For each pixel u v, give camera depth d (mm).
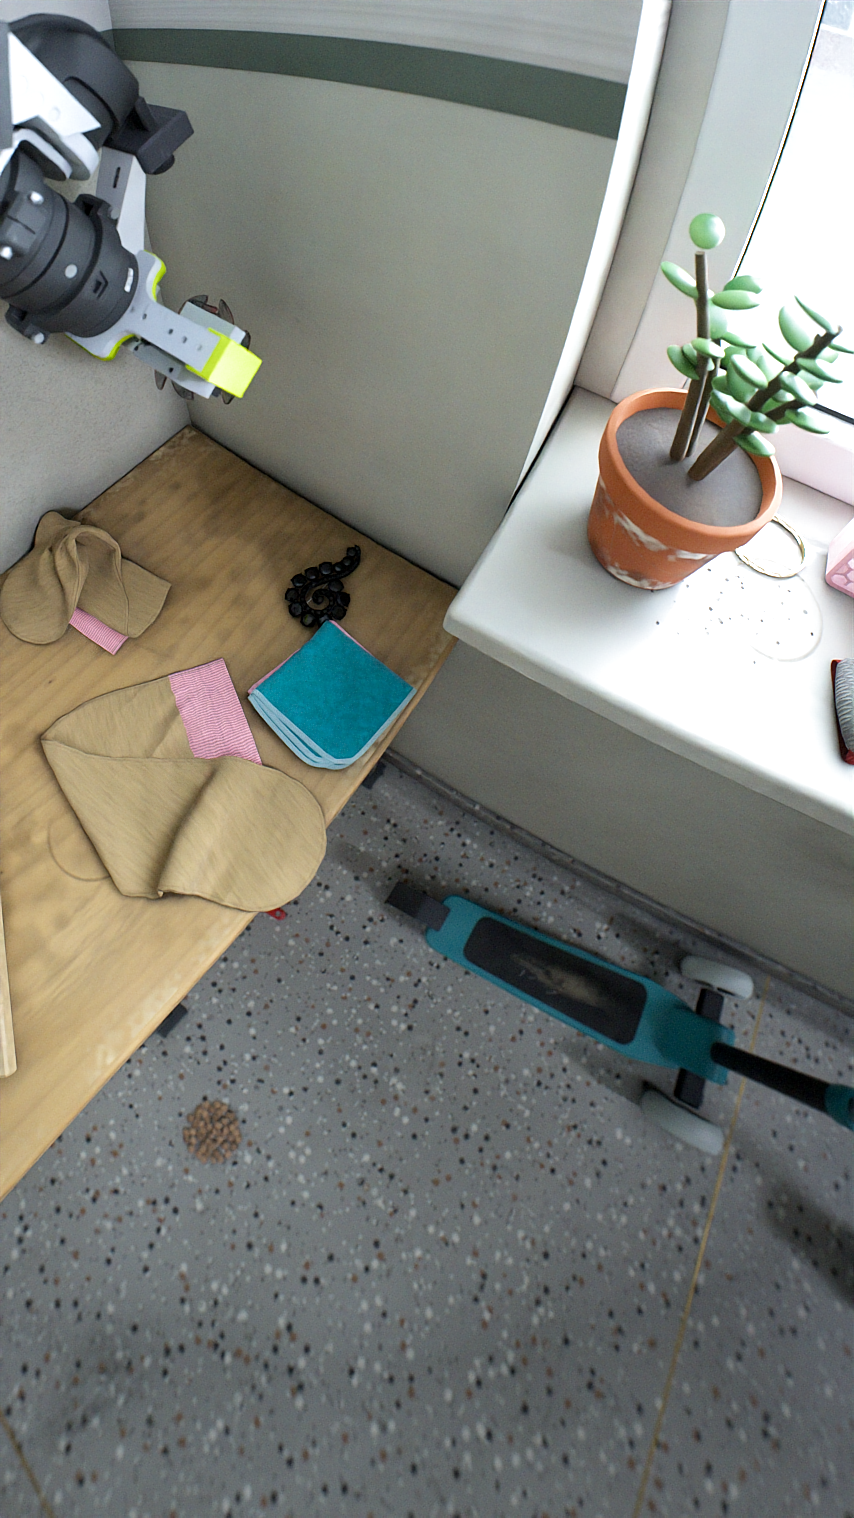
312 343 409
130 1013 200
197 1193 351
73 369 462
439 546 440
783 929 417
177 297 500
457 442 365
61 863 271
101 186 277
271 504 528
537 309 277
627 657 255
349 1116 435
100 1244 292
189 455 579
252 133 340
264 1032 538
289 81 301
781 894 382
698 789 384
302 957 638
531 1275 260
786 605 260
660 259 336
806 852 325
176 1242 302
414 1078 474
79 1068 172
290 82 301
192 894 255
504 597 294
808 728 201
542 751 531
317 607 441
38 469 464
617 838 548
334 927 679
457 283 301
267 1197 350
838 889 317
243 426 545
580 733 459
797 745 195
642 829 493
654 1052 424
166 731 354
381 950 643
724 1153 323
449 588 449
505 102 232
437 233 293
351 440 441
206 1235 311
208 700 374
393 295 336
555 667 258
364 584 457
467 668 527
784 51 226
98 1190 343
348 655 388
